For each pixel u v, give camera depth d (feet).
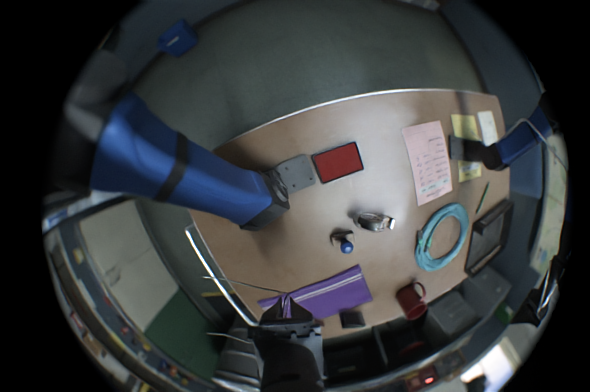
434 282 1.505
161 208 3.791
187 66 2.547
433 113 0.972
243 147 1.096
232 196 0.504
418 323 5.363
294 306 0.620
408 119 1.009
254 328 0.445
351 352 4.850
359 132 1.061
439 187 1.159
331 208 1.229
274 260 1.371
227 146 1.091
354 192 1.192
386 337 5.532
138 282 2.758
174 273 4.553
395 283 1.470
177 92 2.792
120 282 2.087
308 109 1.020
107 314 1.388
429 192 1.175
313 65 2.771
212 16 1.809
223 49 2.498
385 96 0.965
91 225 1.518
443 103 0.928
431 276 1.469
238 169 0.591
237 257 1.372
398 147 1.082
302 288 1.453
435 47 2.179
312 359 0.367
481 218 1.229
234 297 4.699
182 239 4.082
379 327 5.282
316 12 2.144
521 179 1.101
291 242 1.316
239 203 0.552
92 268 1.208
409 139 1.053
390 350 4.798
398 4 1.616
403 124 1.025
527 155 0.777
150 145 0.216
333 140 1.083
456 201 1.199
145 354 1.935
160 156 0.247
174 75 2.585
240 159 1.122
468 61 2.033
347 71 2.799
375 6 1.857
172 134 0.307
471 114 0.914
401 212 1.236
